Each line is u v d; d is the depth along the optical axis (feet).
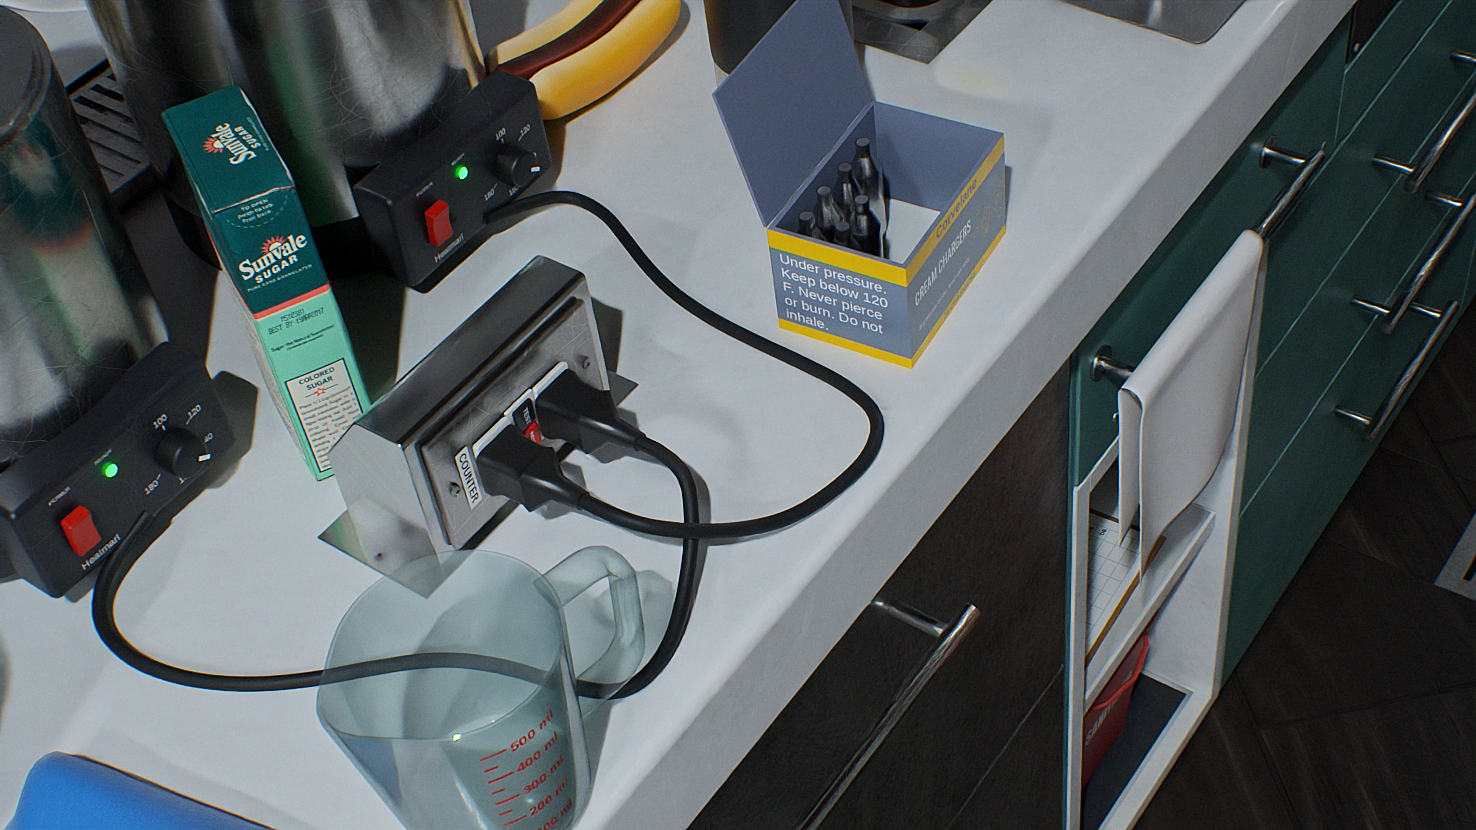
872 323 3.193
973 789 4.192
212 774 2.787
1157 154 3.556
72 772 2.716
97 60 4.145
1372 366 5.901
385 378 3.341
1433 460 6.767
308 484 3.180
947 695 3.831
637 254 3.468
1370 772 5.915
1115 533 5.130
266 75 3.167
